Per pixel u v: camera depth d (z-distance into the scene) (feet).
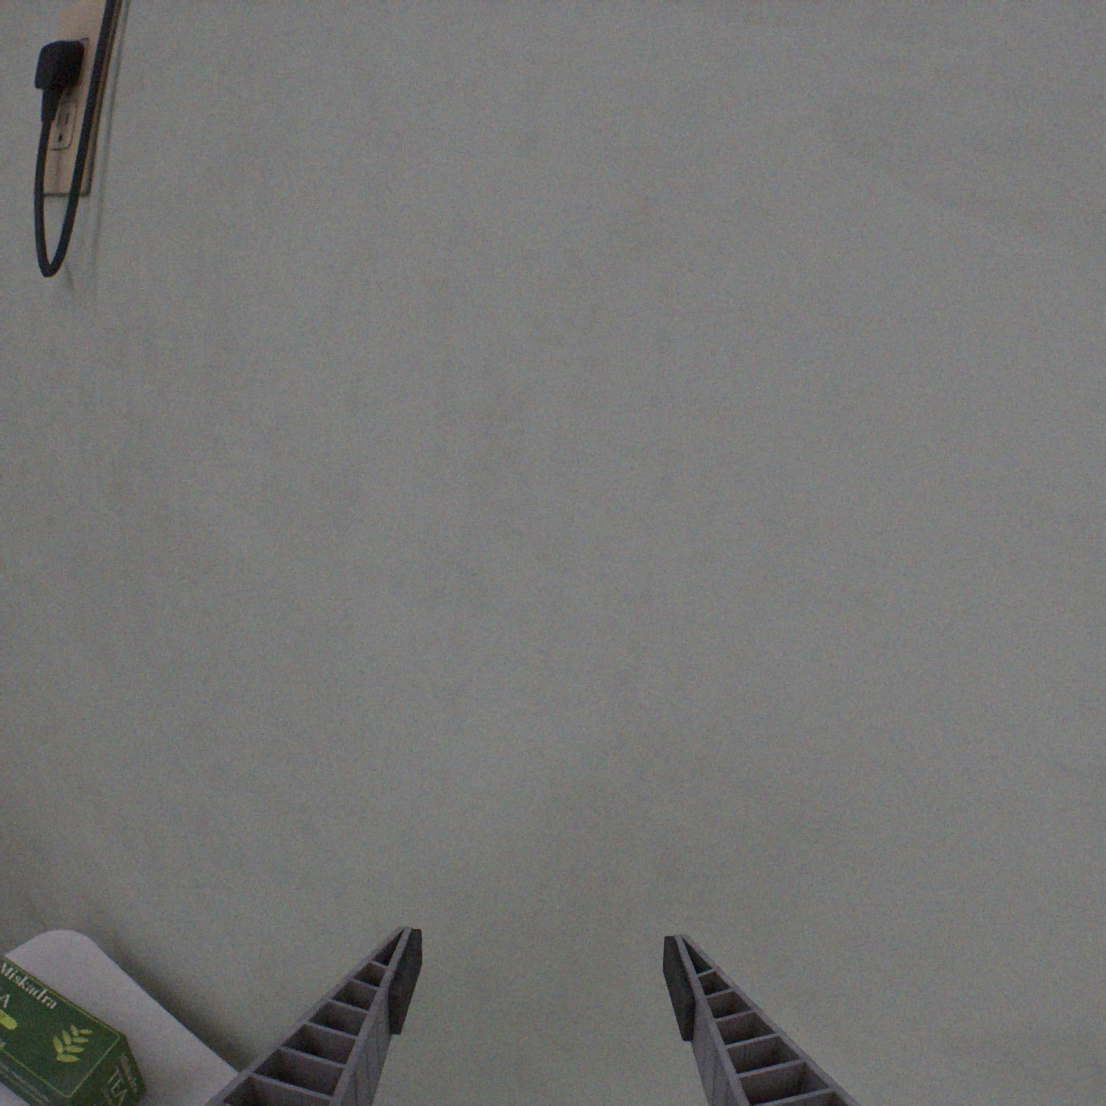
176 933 1.940
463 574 1.169
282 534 1.313
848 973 1.081
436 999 1.490
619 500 1.032
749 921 1.125
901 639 0.929
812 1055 1.147
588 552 1.071
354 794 1.413
